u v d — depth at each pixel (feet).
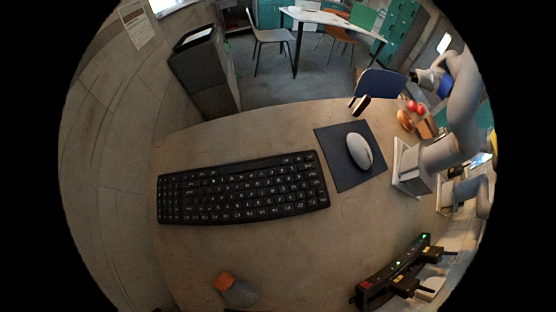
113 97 0.526
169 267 0.649
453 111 0.232
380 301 0.402
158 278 0.625
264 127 1.077
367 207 0.865
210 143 1.030
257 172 0.888
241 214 0.784
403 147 0.982
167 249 0.712
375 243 0.759
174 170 0.948
